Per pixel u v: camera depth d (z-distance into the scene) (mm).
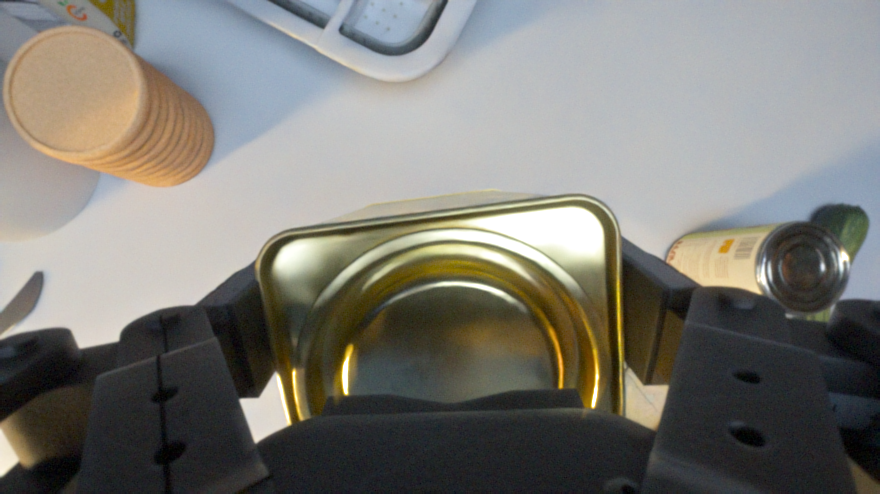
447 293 81
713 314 58
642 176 403
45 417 57
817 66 416
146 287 374
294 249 82
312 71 387
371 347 84
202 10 382
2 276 367
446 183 392
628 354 83
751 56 412
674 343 69
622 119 403
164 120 305
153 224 376
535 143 398
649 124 405
